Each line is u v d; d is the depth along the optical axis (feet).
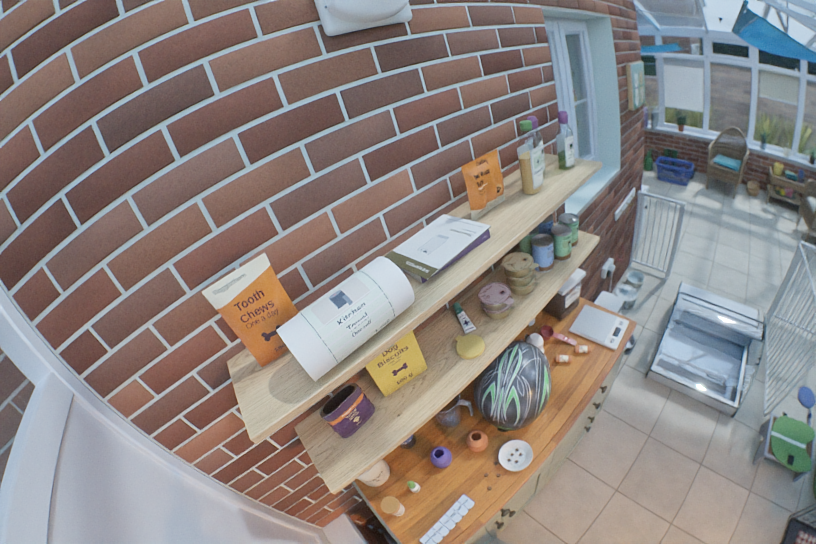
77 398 1.141
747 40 2.683
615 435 4.794
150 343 1.554
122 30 0.909
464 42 2.314
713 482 3.126
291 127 1.767
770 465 2.620
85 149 1.020
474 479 2.711
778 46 1.392
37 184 0.861
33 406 0.754
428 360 2.779
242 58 1.420
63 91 0.820
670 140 11.858
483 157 2.435
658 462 3.988
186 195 1.498
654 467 3.952
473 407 3.425
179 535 1.210
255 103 1.576
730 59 7.334
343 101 1.918
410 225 2.632
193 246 1.624
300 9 1.490
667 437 4.270
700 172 11.286
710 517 2.679
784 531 1.523
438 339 2.955
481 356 2.654
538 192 2.725
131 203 1.305
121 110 1.093
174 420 1.770
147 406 1.611
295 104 1.742
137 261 1.400
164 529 1.134
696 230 8.424
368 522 3.914
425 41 2.100
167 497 1.407
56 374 1.035
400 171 2.398
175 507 1.402
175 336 1.662
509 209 2.604
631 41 4.665
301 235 2.052
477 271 2.083
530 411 2.651
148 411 1.607
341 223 2.215
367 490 2.855
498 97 2.776
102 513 0.782
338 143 1.999
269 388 1.659
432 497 2.655
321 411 2.141
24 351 0.863
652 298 7.054
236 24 1.308
